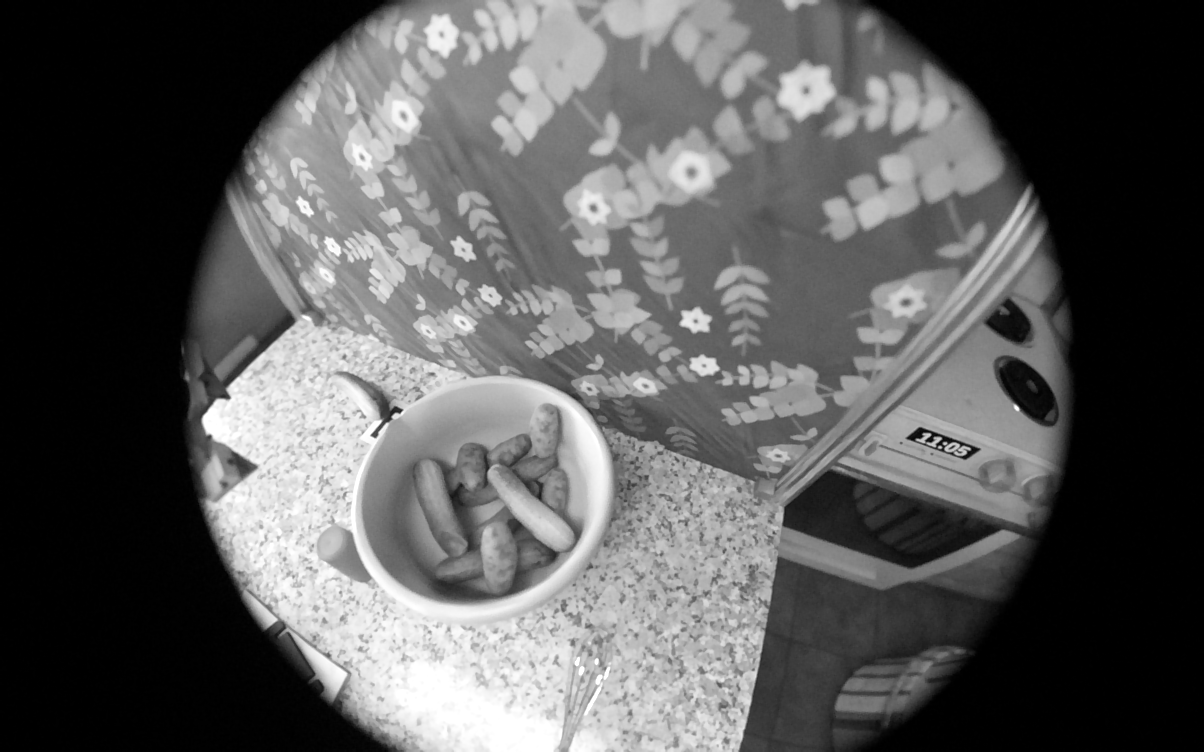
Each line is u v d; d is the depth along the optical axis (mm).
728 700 485
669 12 255
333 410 705
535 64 313
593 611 546
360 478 491
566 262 473
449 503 549
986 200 265
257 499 579
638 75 296
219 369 1500
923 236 307
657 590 572
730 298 429
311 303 810
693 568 597
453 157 413
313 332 820
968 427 612
